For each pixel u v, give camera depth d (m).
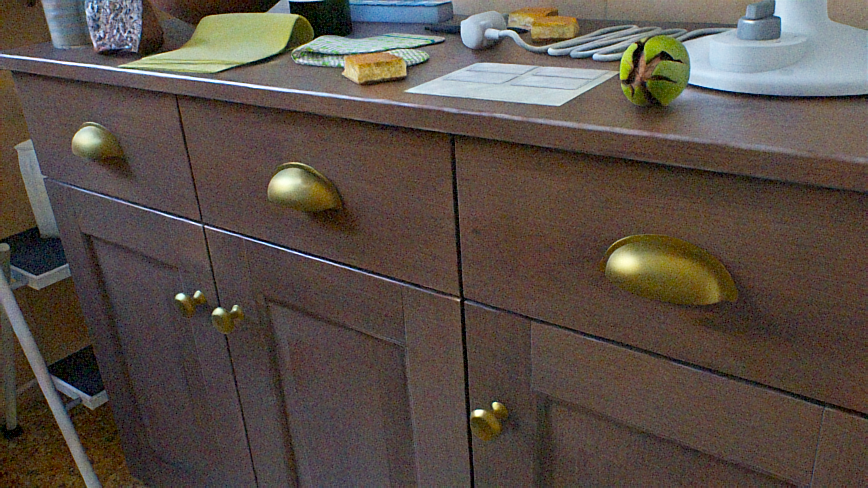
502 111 0.583
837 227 0.475
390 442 0.848
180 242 0.952
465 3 1.088
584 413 0.668
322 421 0.912
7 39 1.571
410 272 0.722
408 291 0.734
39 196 1.439
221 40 0.914
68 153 1.041
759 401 0.553
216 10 1.059
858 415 0.515
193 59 0.850
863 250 0.471
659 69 0.534
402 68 0.706
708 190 0.516
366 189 0.716
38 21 1.613
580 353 0.636
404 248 0.715
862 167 0.440
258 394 0.977
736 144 0.479
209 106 0.813
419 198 0.680
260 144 0.786
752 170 0.479
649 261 0.542
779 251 0.503
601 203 0.570
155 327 1.081
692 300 0.529
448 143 0.636
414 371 0.773
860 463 0.524
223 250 0.901
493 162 0.616
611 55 0.722
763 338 0.532
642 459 0.643
